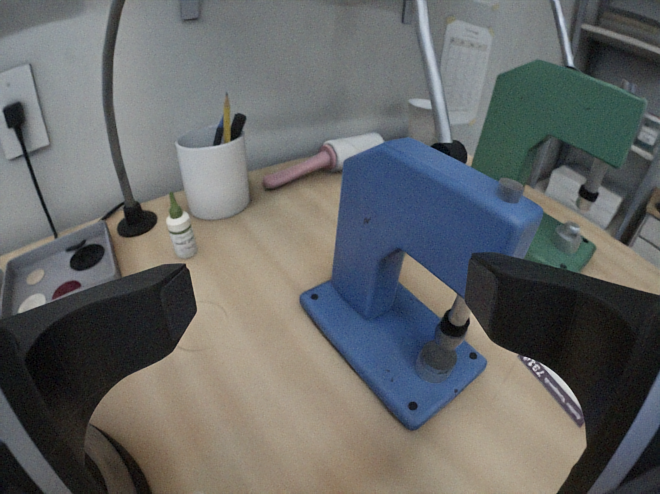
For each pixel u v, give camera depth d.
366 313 0.268
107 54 0.244
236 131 0.366
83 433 0.051
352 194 0.227
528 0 0.721
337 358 0.262
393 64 0.605
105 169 0.396
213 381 0.234
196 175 0.364
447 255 0.172
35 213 0.350
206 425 0.205
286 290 0.320
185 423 0.203
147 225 0.382
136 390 0.216
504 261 0.087
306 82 0.523
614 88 0.243
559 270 0.076
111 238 0.353
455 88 0.753
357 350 0.252
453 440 0.207
